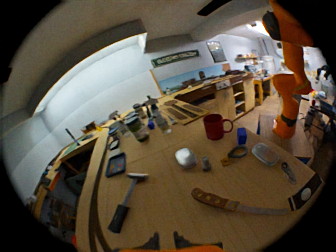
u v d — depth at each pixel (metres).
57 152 1.343
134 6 0.323
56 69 0.522
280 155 0.166
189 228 0.117
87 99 1.452
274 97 1.894
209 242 0.059
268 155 0.182
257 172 0.179
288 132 0.270
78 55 0.585
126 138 0.701
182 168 0.318
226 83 1.395
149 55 1.461
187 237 0.091
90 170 0.459
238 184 0.183
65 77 0.944
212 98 1.566
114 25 0.531
